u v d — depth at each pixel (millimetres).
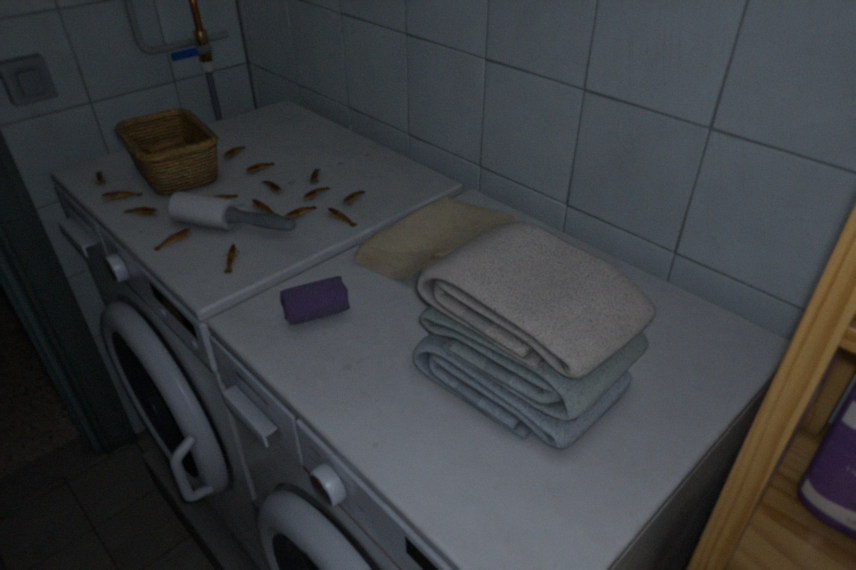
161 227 1088
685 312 902
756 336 862
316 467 762
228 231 1077
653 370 811
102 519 1747
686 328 875
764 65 771
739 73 795
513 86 1066
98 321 1719
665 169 926
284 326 882
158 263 1004
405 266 988
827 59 721
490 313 679
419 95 1249
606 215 1039
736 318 892
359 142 1355
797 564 722
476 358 724
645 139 929
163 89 1567
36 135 1419
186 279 970
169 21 1508
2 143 1361
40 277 1548
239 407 876
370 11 1249
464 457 705
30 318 1590
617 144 967
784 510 776
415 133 1308
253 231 1077
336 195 1174
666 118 891
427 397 776
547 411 677
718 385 790
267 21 1538
